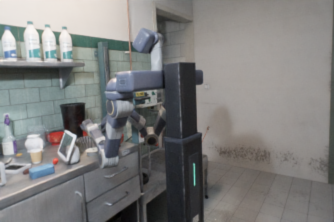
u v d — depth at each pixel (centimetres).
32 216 100.1
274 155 310.2
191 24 361.5
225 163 353.5
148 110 261.3
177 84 98.3
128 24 233.2
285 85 293.3
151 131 141.6
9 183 103.7
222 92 344.1
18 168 118.5
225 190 273.1
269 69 302.4
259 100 314.0
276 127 304.9
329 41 262.0
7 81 151.3
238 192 267.0
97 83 211.5
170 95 101.6
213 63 347.6
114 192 139.3
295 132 292.3
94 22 207.7
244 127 330.2
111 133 106.0
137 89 90.6
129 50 236.1
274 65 298.4
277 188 271.4
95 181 127.4
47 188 105.3
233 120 338.7
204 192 271.0
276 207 233.6
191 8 355.6
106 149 110.2
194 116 106.9
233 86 333.3
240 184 285.9
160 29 398.1
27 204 98.2
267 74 304.5
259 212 226.8
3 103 149.7
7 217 92.1
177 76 97.8
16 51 155.3
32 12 163.8
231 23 325.3
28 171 113.2
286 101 294.6
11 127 153.8
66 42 169.0
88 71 202.8
